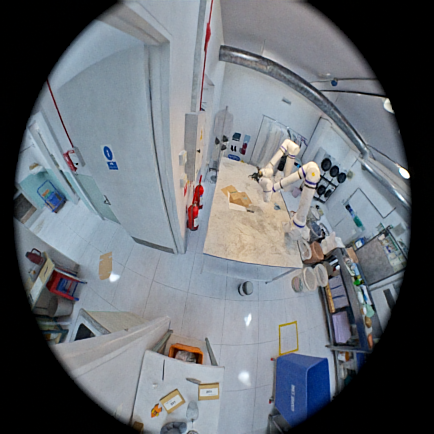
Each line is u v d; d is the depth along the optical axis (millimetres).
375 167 1306
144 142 531
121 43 196
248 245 1075
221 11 433
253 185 1759
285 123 2873
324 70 629
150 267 1502
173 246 1485
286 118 2748
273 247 1095
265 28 527
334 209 2814
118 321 596
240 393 575
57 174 1044
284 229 1263
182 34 246
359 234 1806
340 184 3001
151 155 592
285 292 1514
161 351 733
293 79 1018
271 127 2580
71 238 1239
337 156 2800
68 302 610
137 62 240
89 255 1242
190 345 859
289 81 1079
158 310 1159
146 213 1013
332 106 992
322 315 1157
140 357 349
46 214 1178
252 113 2966
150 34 153
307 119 2489
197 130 739
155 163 651
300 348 876
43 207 1160
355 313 565
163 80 340
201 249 1867
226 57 1060
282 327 1142
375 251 676
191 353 765
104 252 1388
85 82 210
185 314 1209
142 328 494
